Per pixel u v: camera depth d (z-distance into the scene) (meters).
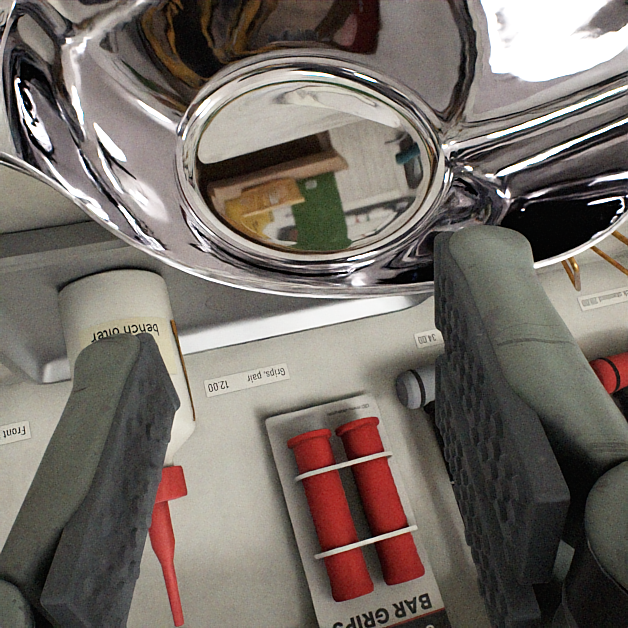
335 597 0.453
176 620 0.307
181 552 0.492
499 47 0.171
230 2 0.173
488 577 0.084
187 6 0.169
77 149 0.155
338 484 0.480
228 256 0.186
